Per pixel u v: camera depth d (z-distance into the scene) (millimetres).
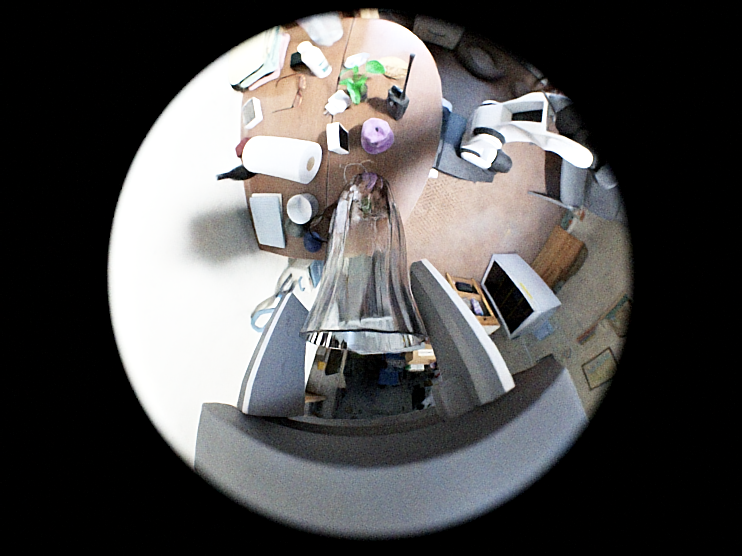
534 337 1068
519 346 1300
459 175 683
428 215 1072
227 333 404
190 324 211
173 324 136
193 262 231
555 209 591
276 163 235
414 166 321
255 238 562
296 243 542
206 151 133
